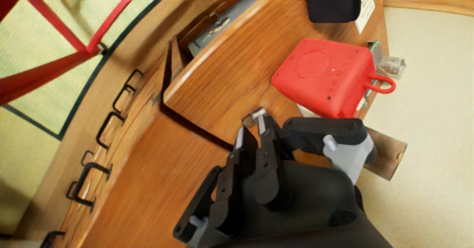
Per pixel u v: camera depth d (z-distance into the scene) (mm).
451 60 467
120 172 69
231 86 154
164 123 107
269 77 187
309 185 54
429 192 264
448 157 296
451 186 246
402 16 730
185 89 120
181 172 120
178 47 295
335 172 56
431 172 294
